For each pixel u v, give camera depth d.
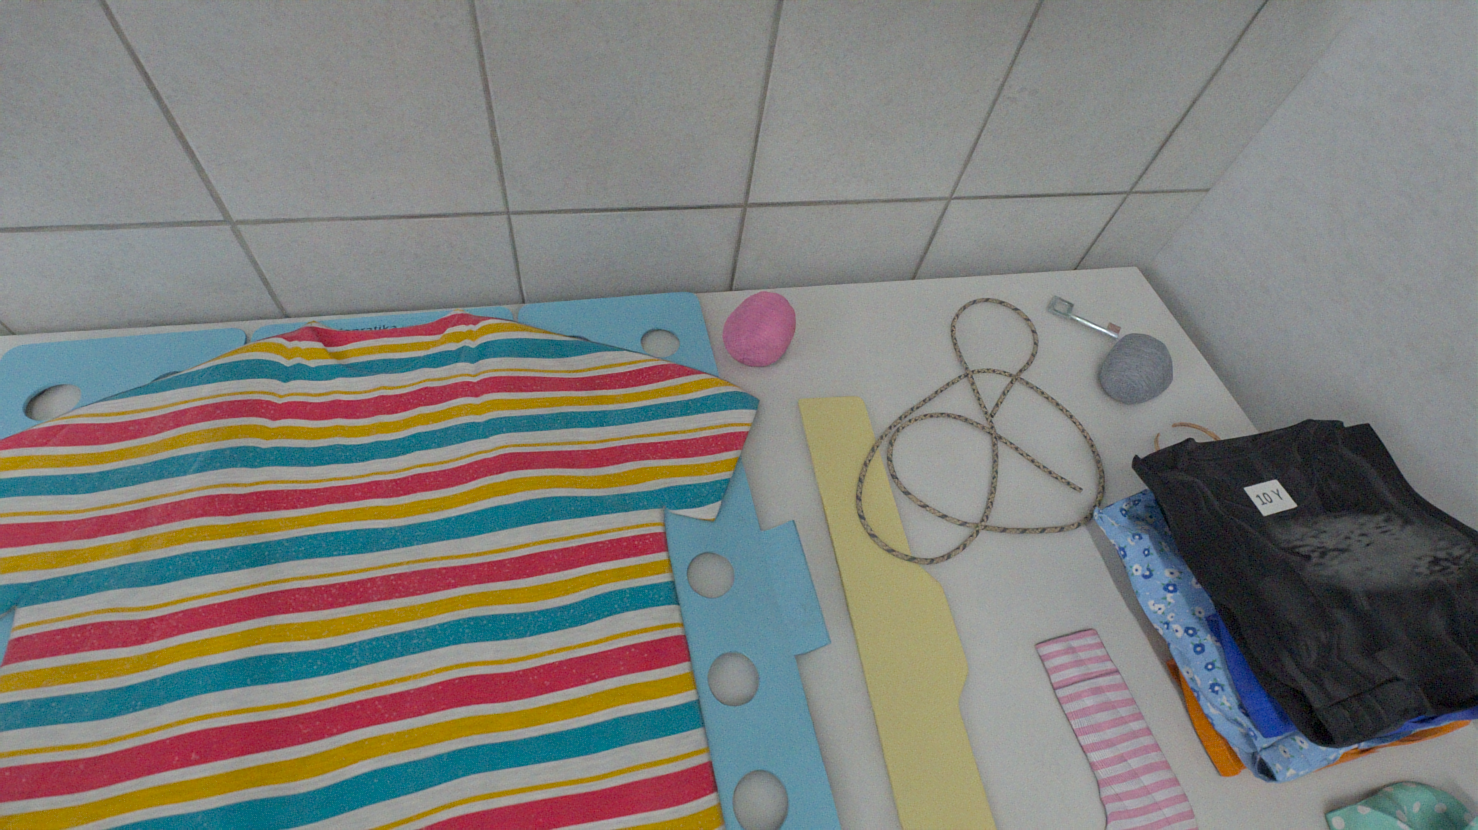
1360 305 0.600
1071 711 0.470
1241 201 0.696
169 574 0.433
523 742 0.410
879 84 0.545
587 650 0.445
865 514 0.537
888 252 0.704
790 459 0.563
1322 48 0.605
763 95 0.532
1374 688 0.402
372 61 0.454
